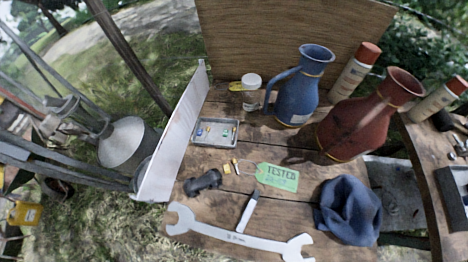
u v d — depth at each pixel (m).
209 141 0.378
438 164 0.268
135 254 0.840
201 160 0.354
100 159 0.524
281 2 0.263
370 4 0.207
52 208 1.005
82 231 0.907
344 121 0.249
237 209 0.287
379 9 0.207
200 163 0.350
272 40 0.353
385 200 0.668
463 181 0.218
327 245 0.230
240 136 0.383
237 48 0.395
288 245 0.234
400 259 0.634
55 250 0.776
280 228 0.259
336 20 0.264
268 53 0.392
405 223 0.578
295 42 0.343
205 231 0.260
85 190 1.126
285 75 0.260
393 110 0.179
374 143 0.222
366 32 0.262
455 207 0.180
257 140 0.373
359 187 0.228
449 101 0.232
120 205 1.050
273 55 0.394
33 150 0.342
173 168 0.319
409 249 0.651
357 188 0.225
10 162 0.195
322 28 0.291
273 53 0.388
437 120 0.322
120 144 0.519
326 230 0.245
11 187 0.591
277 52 0.383
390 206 0.630
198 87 0.400
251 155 0.351
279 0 0.260
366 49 0.251
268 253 0.236
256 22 0.317
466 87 0.179
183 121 0.341
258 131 0.387
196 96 0.397
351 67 0.304
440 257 0.154
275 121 0.401
